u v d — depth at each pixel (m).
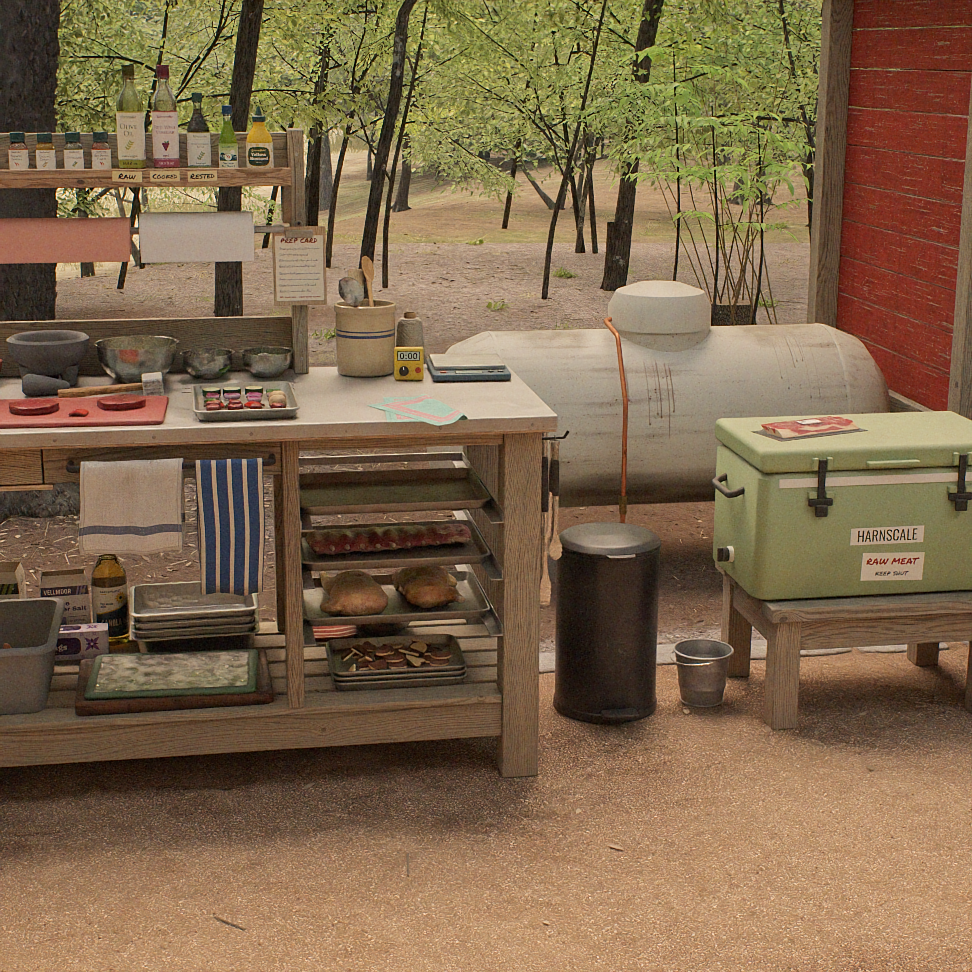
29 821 3.883
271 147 4.189
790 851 3.753
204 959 3.296
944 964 3.290
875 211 6.143
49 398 3.988
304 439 3.799
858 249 6.316
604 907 3.503
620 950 3.336
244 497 3.781
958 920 3.457
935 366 5.689
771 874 3.647
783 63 10.637
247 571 3.814
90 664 4.187
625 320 5.649
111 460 3.781
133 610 4.278
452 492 4.223
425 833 3.832
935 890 3.581
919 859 3.718
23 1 6.195
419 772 4.156
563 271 13.376
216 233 4.182
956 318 5.311
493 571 4.056
